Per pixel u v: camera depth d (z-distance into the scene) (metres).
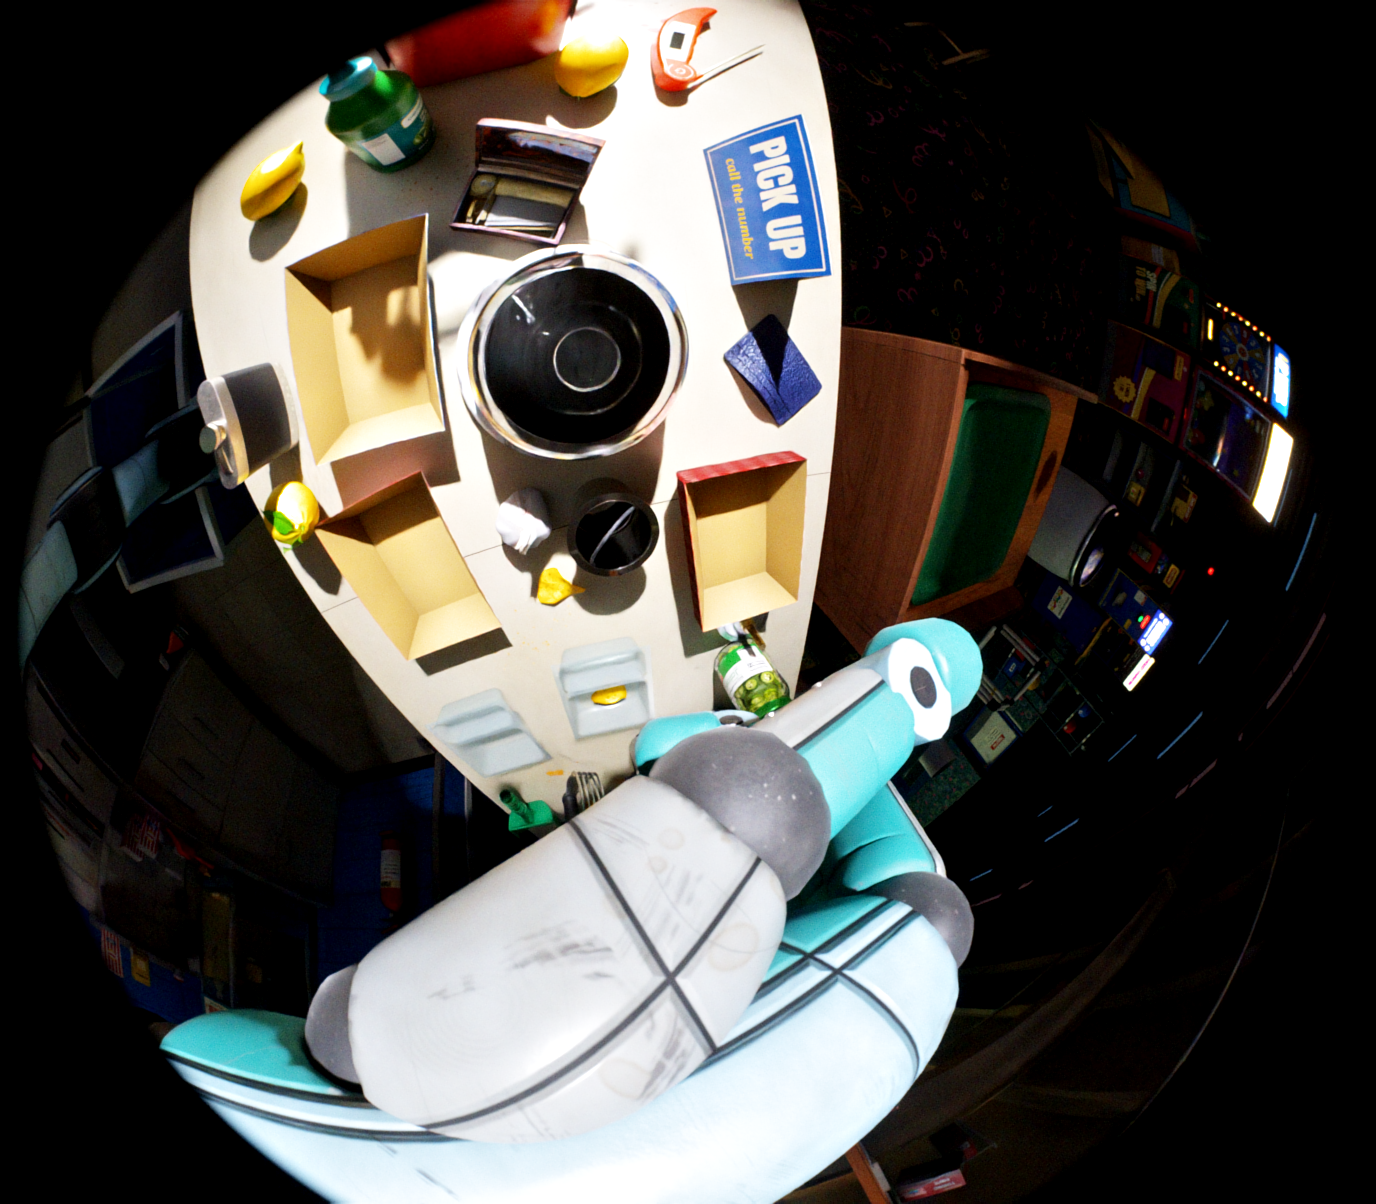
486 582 0.406
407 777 1.874
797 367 0.341
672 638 0.557
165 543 0.421
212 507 0.383
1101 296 1.001
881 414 0.469
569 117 0.117
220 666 1.072
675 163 0.175
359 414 0.243
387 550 0.337
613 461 0.366
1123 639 2.324
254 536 0.902
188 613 0.863
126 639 0.458
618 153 0.158
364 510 0.298
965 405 0.387
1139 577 2.042
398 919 1.217
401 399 0.252
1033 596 3.270
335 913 1.233
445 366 0.251
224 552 0.441
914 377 0.383
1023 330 1.233
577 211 0.193
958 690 0.068
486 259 0.200
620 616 0.501
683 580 0.495
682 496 0.348
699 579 0.424
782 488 0.390
